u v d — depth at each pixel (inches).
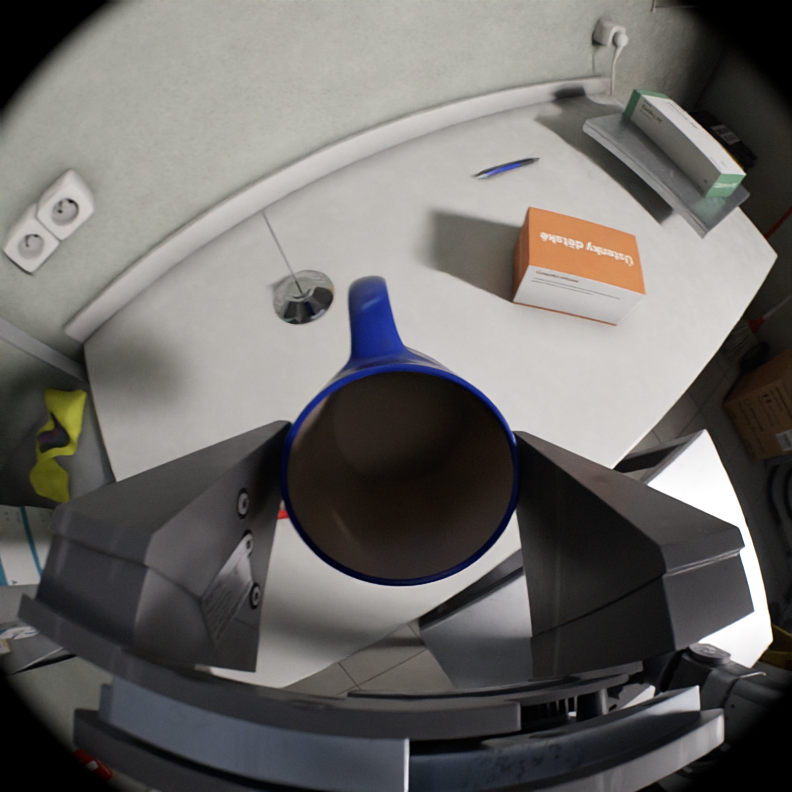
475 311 17.84
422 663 42.51
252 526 3.65
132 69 8.45
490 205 19.91
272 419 16.61
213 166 16.21
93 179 11.69
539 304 17.40
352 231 19.55
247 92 13.43
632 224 19.57
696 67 25.19
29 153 7.71
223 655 2.56
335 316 18.00
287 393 16.95
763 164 30.66
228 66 11.46
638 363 16.82
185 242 18.71
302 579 14.52
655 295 17.99
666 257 18.81
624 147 18.65
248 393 17.02
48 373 18.13
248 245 19.66
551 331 17.44
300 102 15.76
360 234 19.47
